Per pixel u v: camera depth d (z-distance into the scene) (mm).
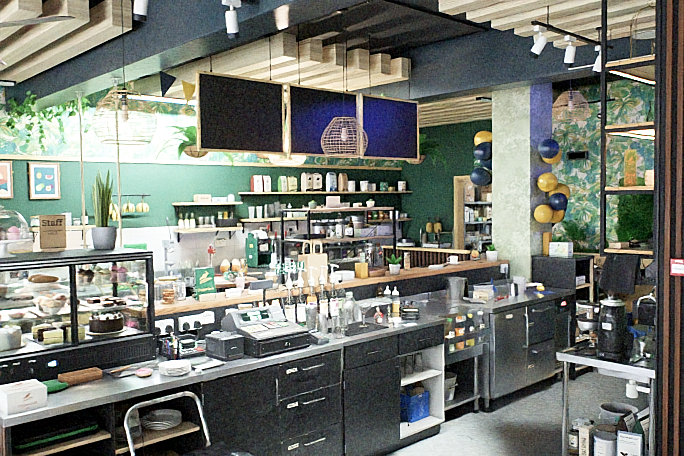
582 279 6390
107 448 3114
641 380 3948
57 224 3742
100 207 3813
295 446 3836
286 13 3302
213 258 8480
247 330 3800
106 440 3119
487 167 6985
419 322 4680
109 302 3656
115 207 7303
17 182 6808
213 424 3441
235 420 3537
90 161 7332
